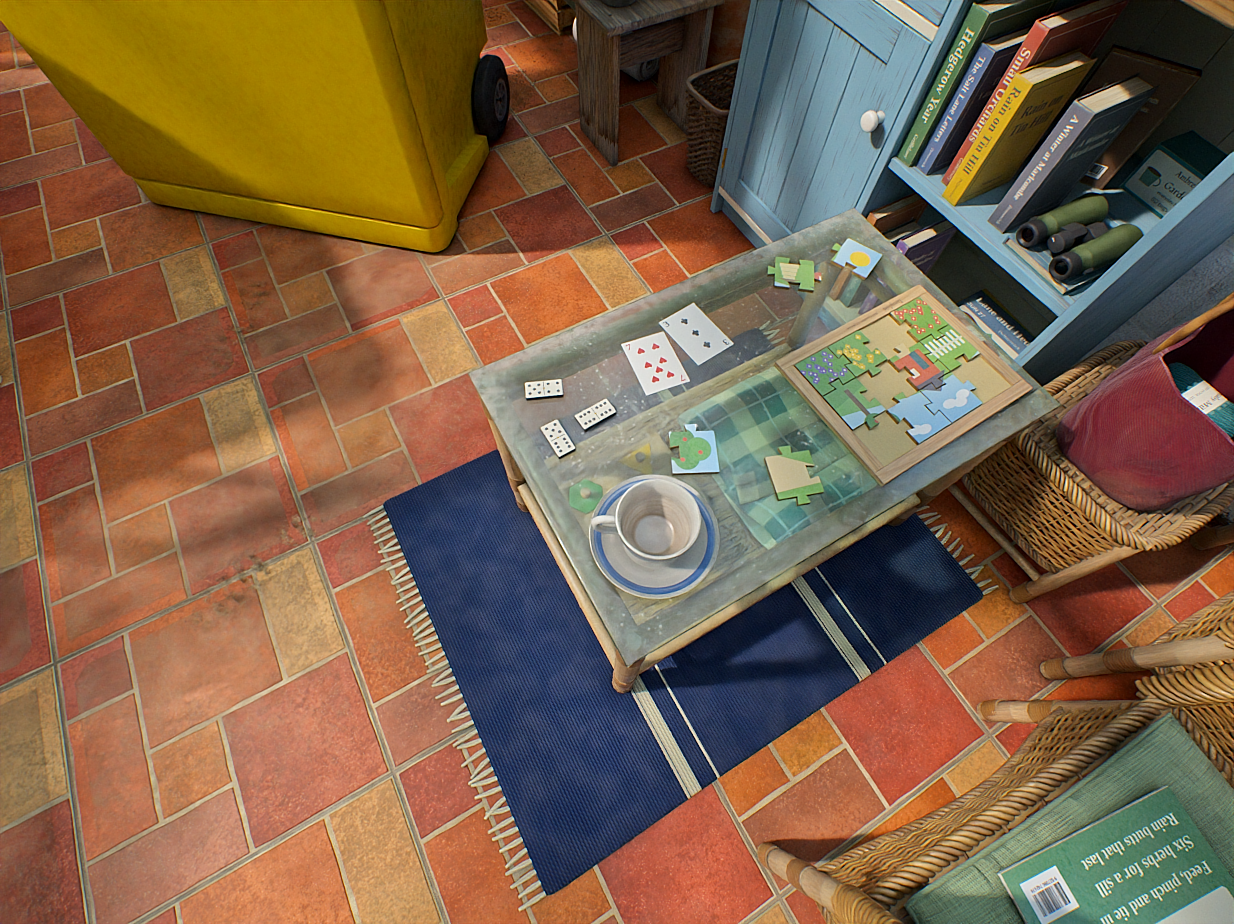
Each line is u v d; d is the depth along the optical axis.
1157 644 0.848
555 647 1.035
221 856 0.891
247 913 0.861
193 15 1.043
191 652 1.023
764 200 1.356
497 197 1.559
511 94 1.760
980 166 0.892
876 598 1.089
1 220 1.478
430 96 1.292
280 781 0.938
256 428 1.226
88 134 1.635
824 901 0.671
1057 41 0.789
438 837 0.909
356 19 0.990
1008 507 1.002
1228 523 1.174
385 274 1.427
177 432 1.218
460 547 1.114
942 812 0.701
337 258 1.447
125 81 1.195
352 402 1.261
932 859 0.601
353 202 1.354
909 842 0.679
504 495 1.165
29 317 1.343
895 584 1.102
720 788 0.949
